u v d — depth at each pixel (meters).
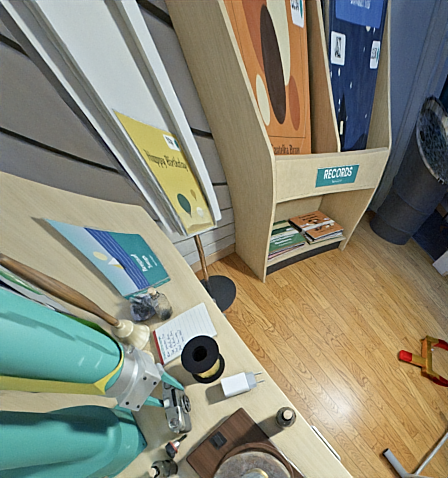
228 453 0.397
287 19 0.622
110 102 0.465
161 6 0.647
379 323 1.626
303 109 0.698
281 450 0.466
